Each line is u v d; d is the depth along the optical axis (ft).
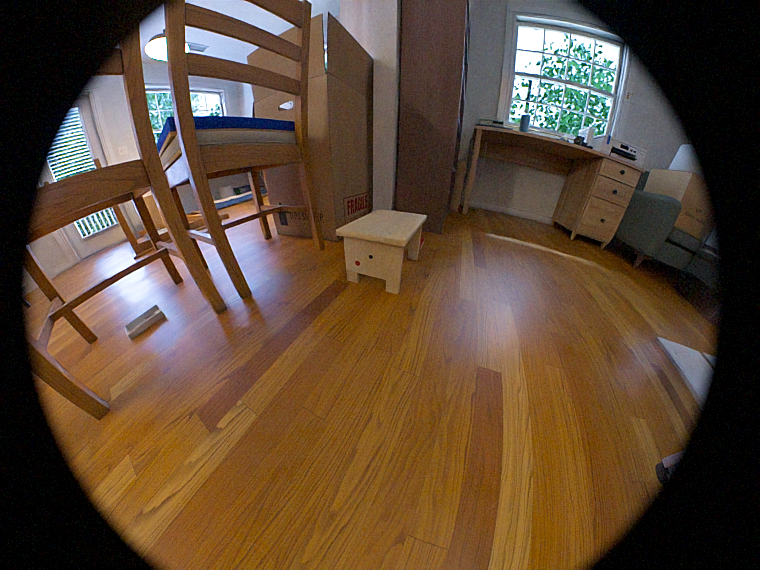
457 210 5.129
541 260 2.547
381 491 0.592
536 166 4.475
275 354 1.180
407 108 2.314
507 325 1.394
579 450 0.568
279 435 0.766
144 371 0.899
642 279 2.200
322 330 1.380
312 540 0.421
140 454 0.495
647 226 2.162
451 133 2.286
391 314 1.533
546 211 5.155
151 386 0.826
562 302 1.629
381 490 0.596
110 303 1.511
